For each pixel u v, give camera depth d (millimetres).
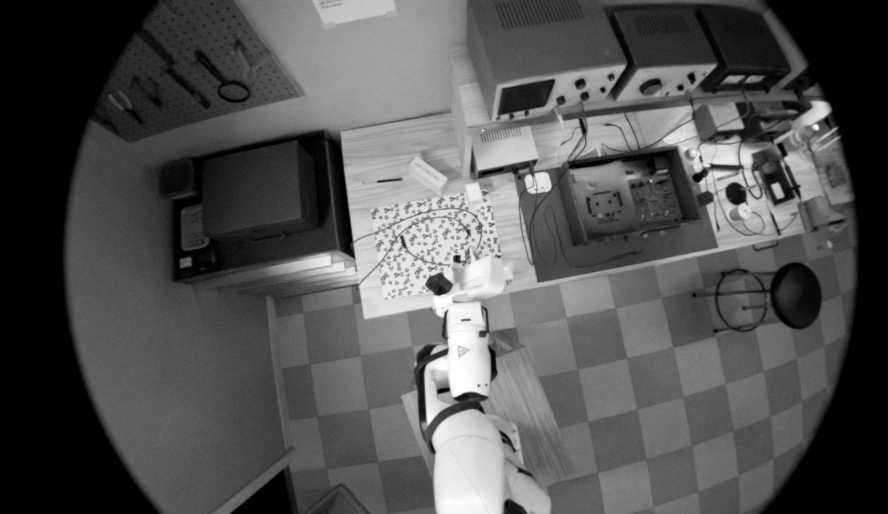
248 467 1447
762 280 2048
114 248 984
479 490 435
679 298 2029
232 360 1528
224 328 1518
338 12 755
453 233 1165
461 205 1182
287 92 958
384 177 1202
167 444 1034
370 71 980
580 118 852
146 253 1130
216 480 1222
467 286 734
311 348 1974
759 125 1125
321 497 1830
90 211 891
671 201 1158
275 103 1023
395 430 1900
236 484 1333
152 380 1047
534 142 1139
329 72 948
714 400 1924
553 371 1958
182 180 1176
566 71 696
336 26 795
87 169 881
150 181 1191
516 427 1070
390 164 1210
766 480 1825
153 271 1152
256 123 1097
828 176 1210
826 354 1959
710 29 761
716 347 1978
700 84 849
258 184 1023
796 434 1872
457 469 462
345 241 1210
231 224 1002
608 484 1847
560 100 775
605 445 1886
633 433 1896
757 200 1196
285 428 1837
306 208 1050
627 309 2018
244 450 1454
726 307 2019
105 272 933
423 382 685
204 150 1168
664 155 1190
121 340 952
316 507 1781
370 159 1213
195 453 1156
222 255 1133
